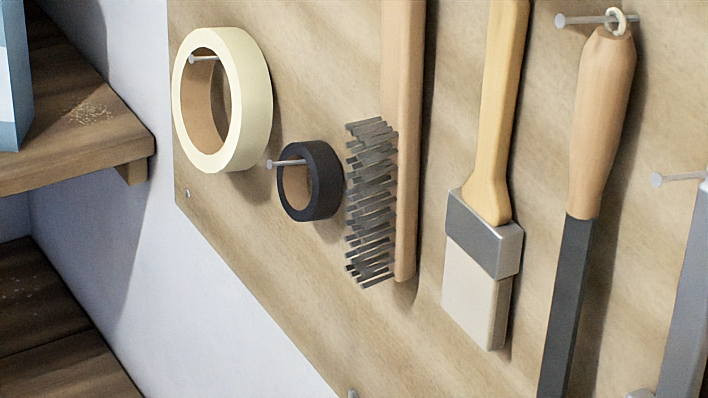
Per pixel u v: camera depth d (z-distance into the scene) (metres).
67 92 1.422
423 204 0.946
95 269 1.656
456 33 0.858
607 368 0.820
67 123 1.380
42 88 1.427
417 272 0.978
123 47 1.384
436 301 0.966
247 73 1.073
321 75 1.018
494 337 0.888
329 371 1.144
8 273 1.780
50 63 1.463
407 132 0.903
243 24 1.104
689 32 0.688
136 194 1.468
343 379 1.126
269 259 1.184
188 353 1.465
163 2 1.270
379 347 1.057
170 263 1.438
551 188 0.818
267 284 1.202
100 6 1.407
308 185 1.084
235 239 1.234
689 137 0.708
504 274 0.861
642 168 0.745
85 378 1.641
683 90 0.702
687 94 0.701
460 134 0.884
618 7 0.726
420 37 0.868
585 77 0.718
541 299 0.858
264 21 1.072
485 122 0.829
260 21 1.078
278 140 1.108
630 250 0.772
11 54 1.298
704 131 0.698
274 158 1.123
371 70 0.956
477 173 0.850
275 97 1.091
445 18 0.863
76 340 1.690
